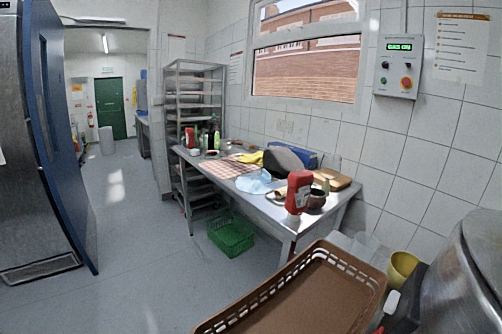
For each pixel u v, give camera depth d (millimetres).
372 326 262
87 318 712
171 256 1368
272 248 1582
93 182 2347
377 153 807
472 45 389
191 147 1164
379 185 825
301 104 1116
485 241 114
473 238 126
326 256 455
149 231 1605
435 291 141
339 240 516
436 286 144
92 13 1010
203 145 1150
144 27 1372
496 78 357
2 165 553
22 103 575
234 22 1393
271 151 948
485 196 456
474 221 151
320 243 426
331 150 1003
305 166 1024
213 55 1747
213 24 1648
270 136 1356
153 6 1335
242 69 1442
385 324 200
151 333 765
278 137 1297
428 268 204
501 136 386
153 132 1830
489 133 420
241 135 1630
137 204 1999
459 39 418
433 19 464
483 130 436
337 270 395
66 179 943
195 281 1181
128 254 1290
